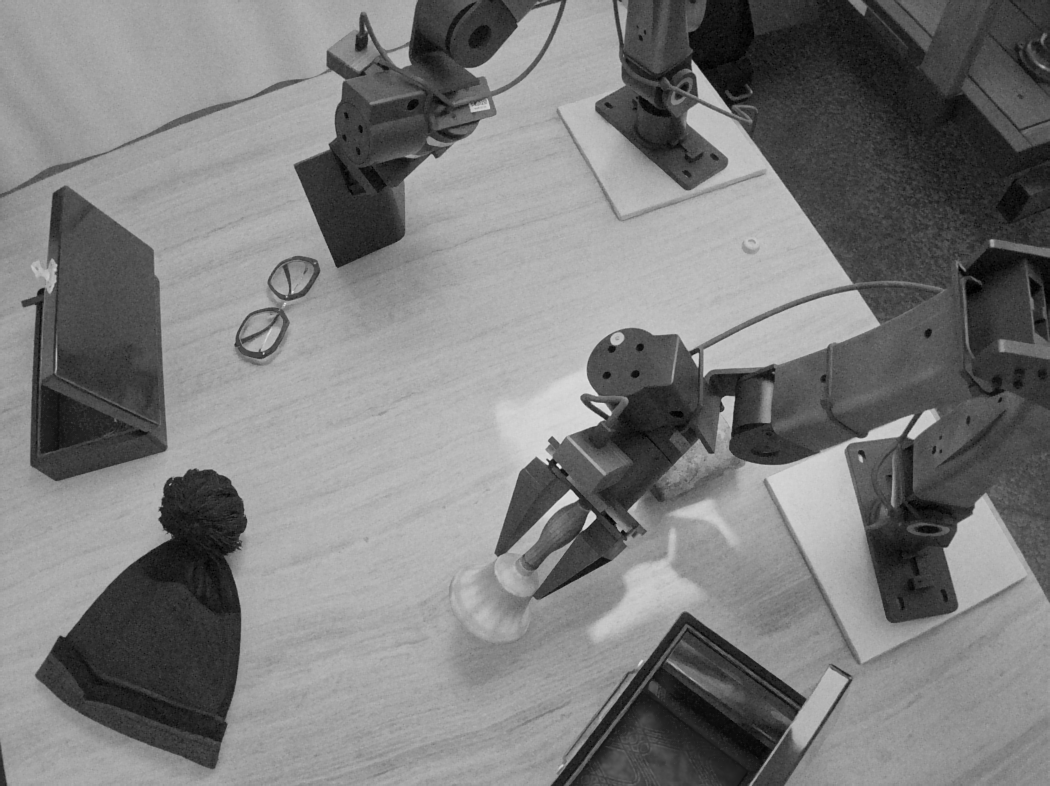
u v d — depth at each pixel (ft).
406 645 2.464
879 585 2.414
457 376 2.882
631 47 2.799
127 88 3.317
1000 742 2.202
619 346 1.923
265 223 3.261
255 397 2.892
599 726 2.175
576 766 2.130
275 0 3.242
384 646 2.466
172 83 3.427
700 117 3.345
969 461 1.794
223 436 2.828
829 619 2.419
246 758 2.324
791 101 6.789
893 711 2.277
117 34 3.090
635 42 2.763
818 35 7.178
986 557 2.434
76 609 2.560
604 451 1.865
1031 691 2.261
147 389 2.652
